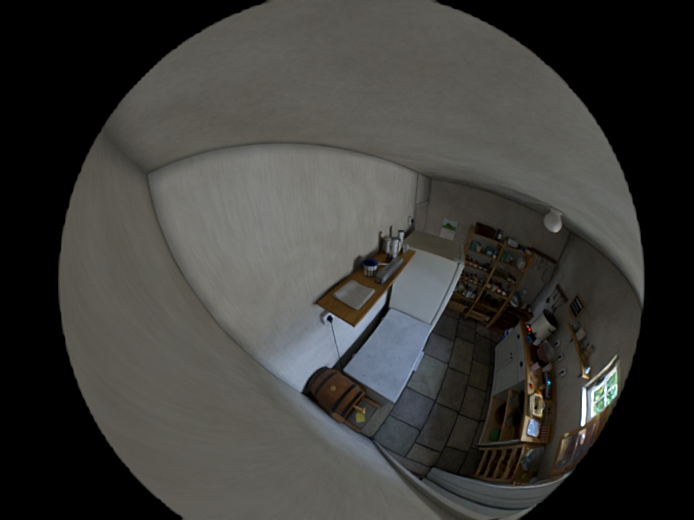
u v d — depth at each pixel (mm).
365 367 1271
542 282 1322
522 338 1145
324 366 1188
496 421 849
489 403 1165
